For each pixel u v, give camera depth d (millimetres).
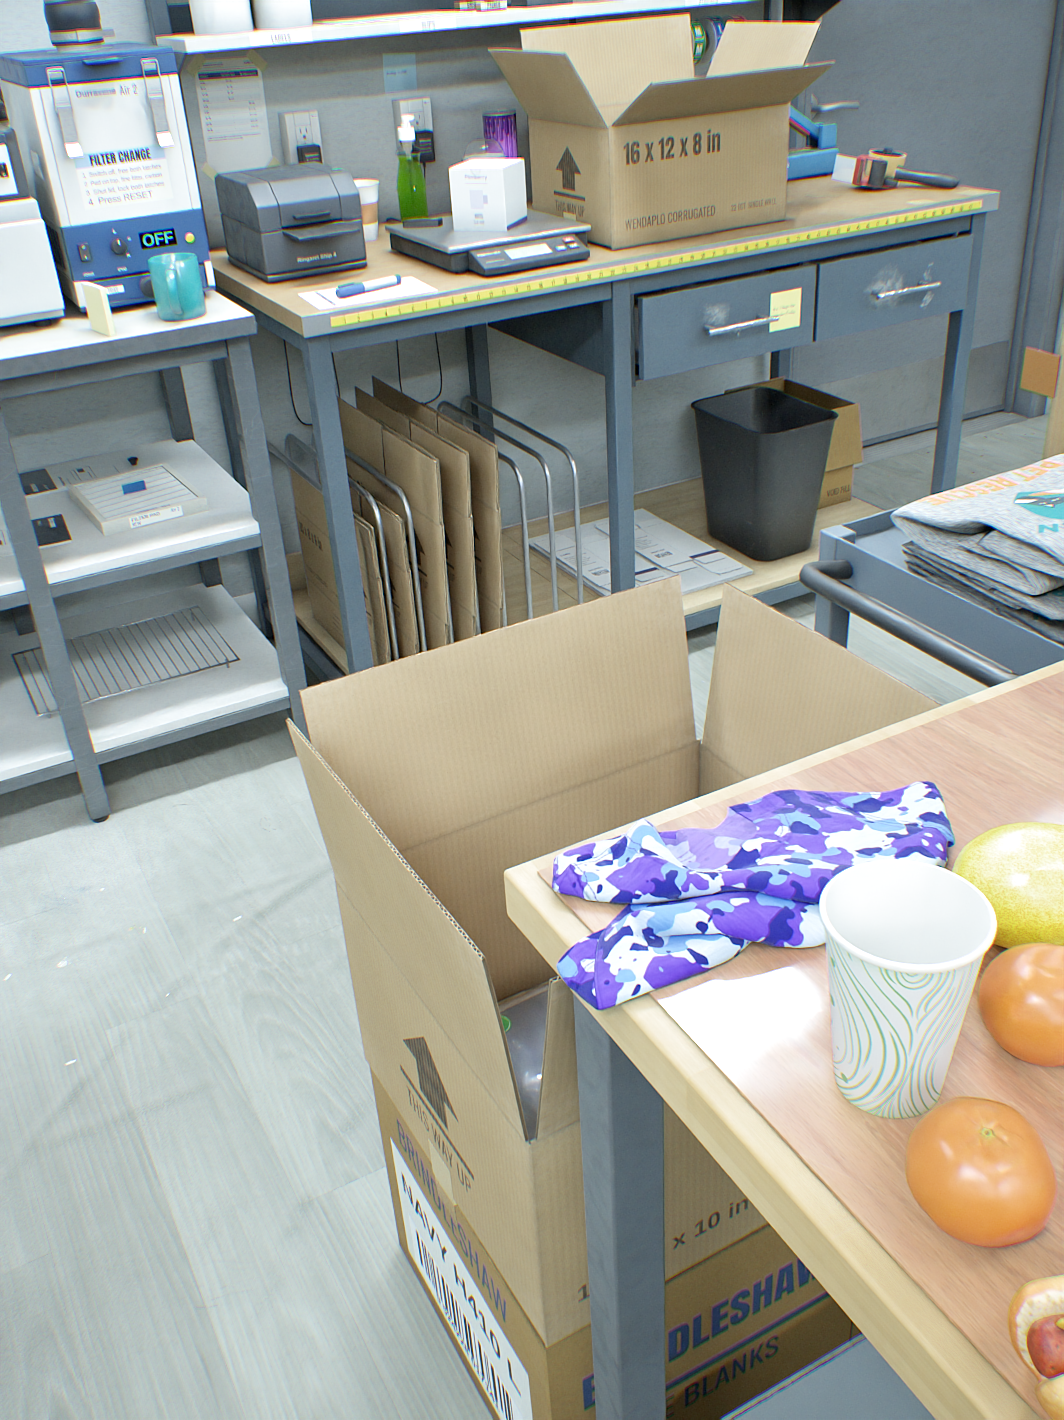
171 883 2325
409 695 1317
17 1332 1571
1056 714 950
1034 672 1009
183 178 2211
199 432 2921
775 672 1373
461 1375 1491
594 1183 944
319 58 2703
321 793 1204
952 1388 528
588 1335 1185
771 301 2608
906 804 848
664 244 2493
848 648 2934
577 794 1454
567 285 2369
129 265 2230
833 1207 599
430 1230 1447
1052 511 1272
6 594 2231
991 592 1294
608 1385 1060
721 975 732
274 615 2494
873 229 2646
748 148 2512
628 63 2660
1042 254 3958
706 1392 1337
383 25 2469
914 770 898
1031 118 3790
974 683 2768
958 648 1223
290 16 2445
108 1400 1489
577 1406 1229
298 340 2257
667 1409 1314
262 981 2087
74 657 2742
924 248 2739
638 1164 915
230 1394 1487
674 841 825
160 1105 1872
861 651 2918
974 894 614
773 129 2520
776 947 750
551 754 1420
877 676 1240
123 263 2224
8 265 2104
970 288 2868
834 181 2995
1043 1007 635
